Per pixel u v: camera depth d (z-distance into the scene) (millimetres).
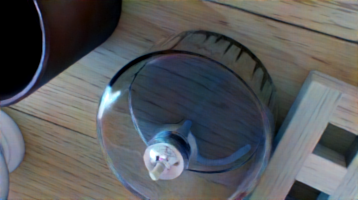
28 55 234
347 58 218
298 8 216
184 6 233
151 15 240
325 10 213
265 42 227
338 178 220
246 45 231
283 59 228
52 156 299
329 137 230
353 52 216
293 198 246
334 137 229
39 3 160
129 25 246
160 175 191
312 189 244
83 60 263
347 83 220
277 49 227
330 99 206
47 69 173
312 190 244
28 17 253
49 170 305
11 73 214
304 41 221
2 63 219
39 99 284
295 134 218
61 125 287
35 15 256
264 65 232
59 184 307
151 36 245
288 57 227
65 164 298
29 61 229
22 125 297
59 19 172
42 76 173
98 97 270
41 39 252
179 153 184
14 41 236
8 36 234
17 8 246
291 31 221
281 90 234
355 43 216
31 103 287
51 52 169
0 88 199
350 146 227
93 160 290
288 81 231
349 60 218
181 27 237
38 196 317
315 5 214
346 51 217
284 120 237
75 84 271
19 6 248
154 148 186
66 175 302
